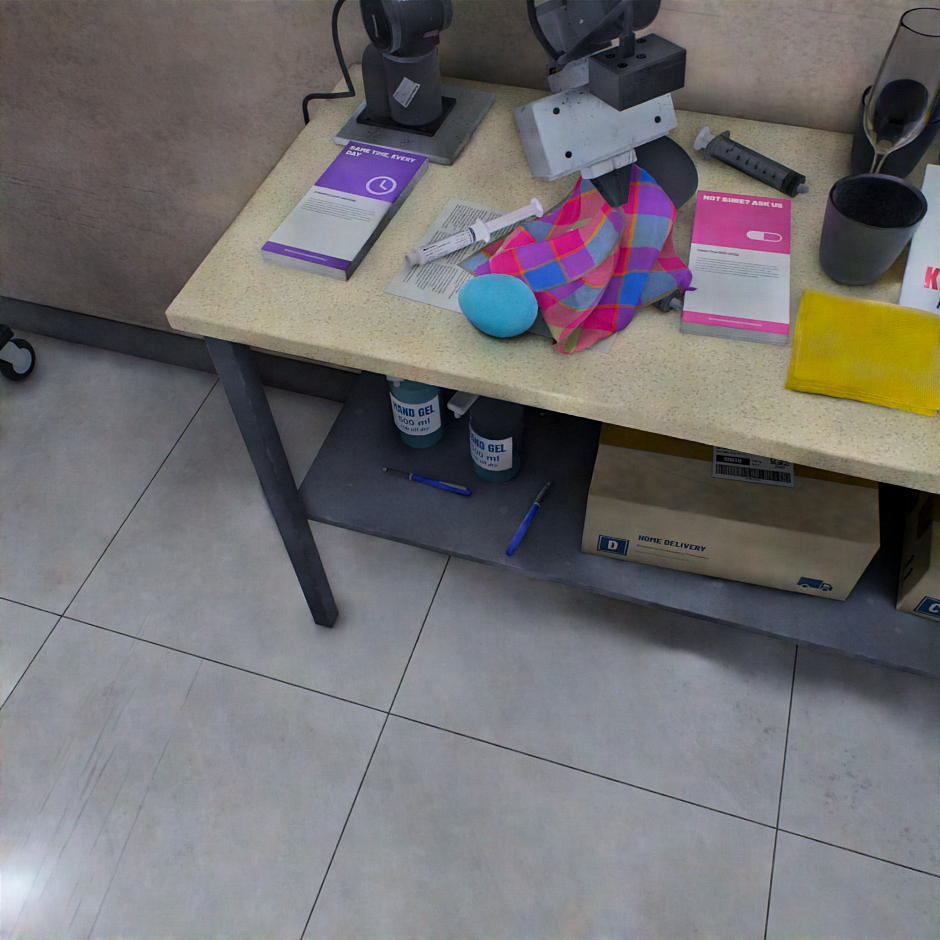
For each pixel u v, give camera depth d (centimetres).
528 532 123.8
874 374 80.4
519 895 123.2
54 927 122.1
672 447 114.6
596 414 81.2
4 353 176.2
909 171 96.5
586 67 76.8
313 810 130.7
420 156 101.1
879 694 139.5
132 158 143.4
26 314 188.2
